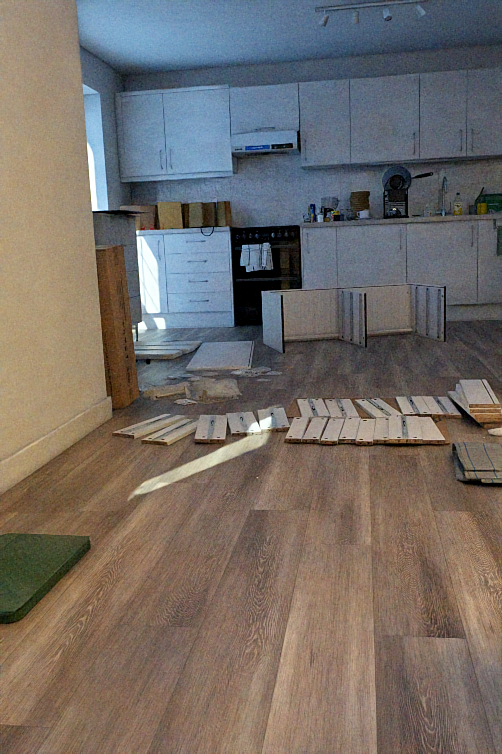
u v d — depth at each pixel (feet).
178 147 22.342
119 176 22.770
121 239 18.286
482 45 21.489
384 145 21.418
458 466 7.605
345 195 22.829
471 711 3.751
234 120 21.943
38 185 8.541
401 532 6.086
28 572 5.427
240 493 7.219
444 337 17.180
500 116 20.798
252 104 21.779
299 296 18.195
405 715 3.742
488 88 20.714
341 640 4.473
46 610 5.010
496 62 21.514
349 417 9.880
